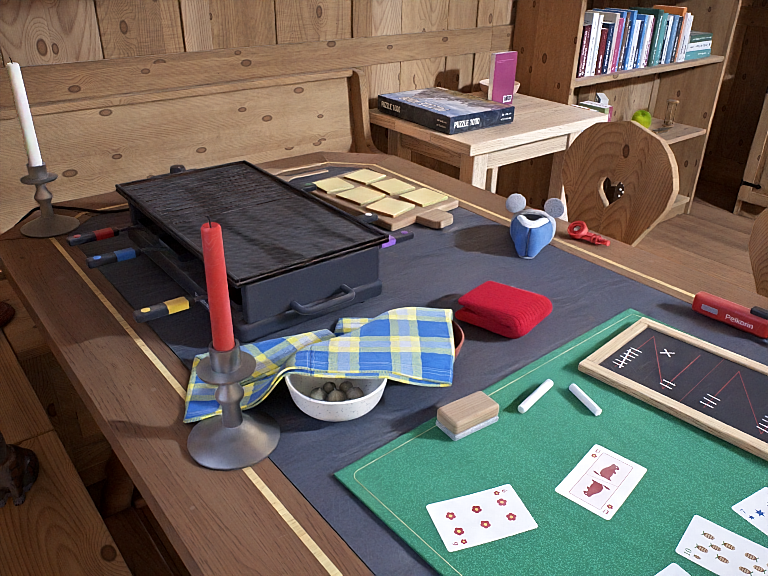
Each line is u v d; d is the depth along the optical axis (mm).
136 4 1725
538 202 2733
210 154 1947
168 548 1521
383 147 2420
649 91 3366
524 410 753
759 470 683
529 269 1097
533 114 2255
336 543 595
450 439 716
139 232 1097
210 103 1908
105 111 1741
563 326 937
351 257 911
